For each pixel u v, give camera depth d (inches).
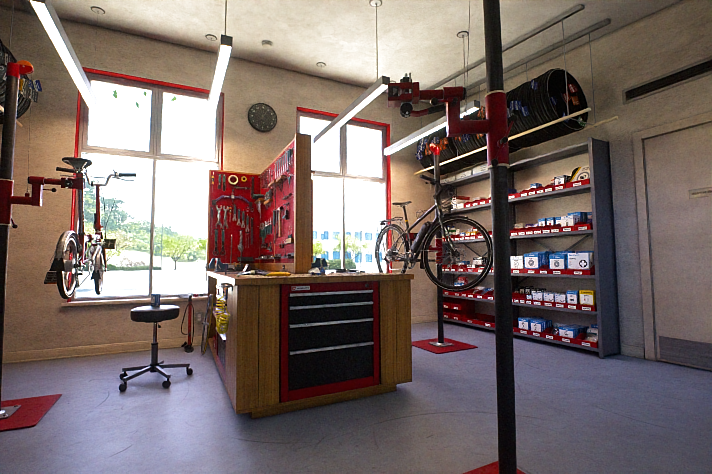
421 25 148.84
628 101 141.84
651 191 134.49
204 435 78.38
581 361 132.96
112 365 132.16
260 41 165.07
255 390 85.17
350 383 96.37
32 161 141.94
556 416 86.34
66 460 67.76
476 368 126.37
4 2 137.96
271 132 187.19
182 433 79.27
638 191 137.76
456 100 54.60
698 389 101.79
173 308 116.29
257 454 70.56
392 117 222.23
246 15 145.15
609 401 94.79
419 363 133.45
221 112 180.25
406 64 183.57
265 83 187.39
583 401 95.20
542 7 134.06
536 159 169.66
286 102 191.92
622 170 143.68
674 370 119.85
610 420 83.48
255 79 185.14
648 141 135.66
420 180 228.77
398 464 66.77
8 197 90.04
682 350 124.58
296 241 118.95
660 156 132.06
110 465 66.30
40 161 143.12
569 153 160.17
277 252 143.51
